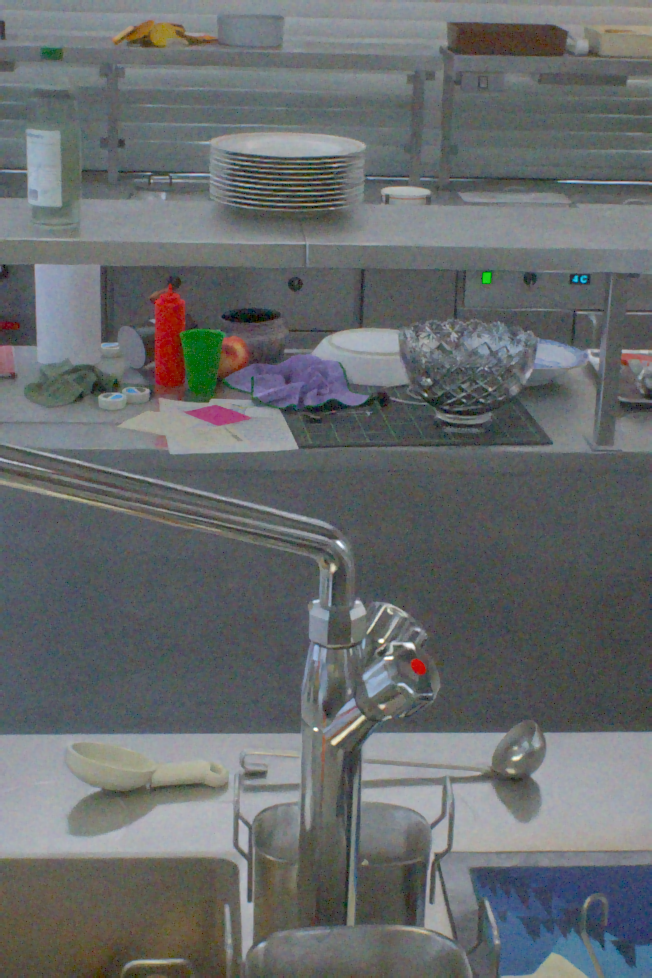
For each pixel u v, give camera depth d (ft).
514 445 9.894
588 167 18.371
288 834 4.902
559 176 18.374
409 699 4.039
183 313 10.690
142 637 10.051
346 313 15.863
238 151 9.397
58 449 9.628
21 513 9.752
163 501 3.825
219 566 9.935
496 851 5.540
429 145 18.189
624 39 16.589
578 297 15.954
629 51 16.639
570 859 5.501
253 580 9.977
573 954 5.013
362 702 4.137
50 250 8.796
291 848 4.919
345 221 9.435
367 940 4.328
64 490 3.708
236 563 9.936
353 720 4.169
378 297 15.833
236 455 9.706
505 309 15.948
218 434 9.911
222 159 9.383
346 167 9.489
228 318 11.414
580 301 15.967
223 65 16.292
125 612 9.992
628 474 9.908
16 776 5.901
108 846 5.500
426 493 9.868
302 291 15.769
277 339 11.183
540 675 10.297
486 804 5.817
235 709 10.243
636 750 6.207
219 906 5.519
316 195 9.454
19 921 5.494
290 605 10.044
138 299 15.696
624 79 16.770
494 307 15.936
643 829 5.695
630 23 17.902
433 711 10.331
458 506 9.907
